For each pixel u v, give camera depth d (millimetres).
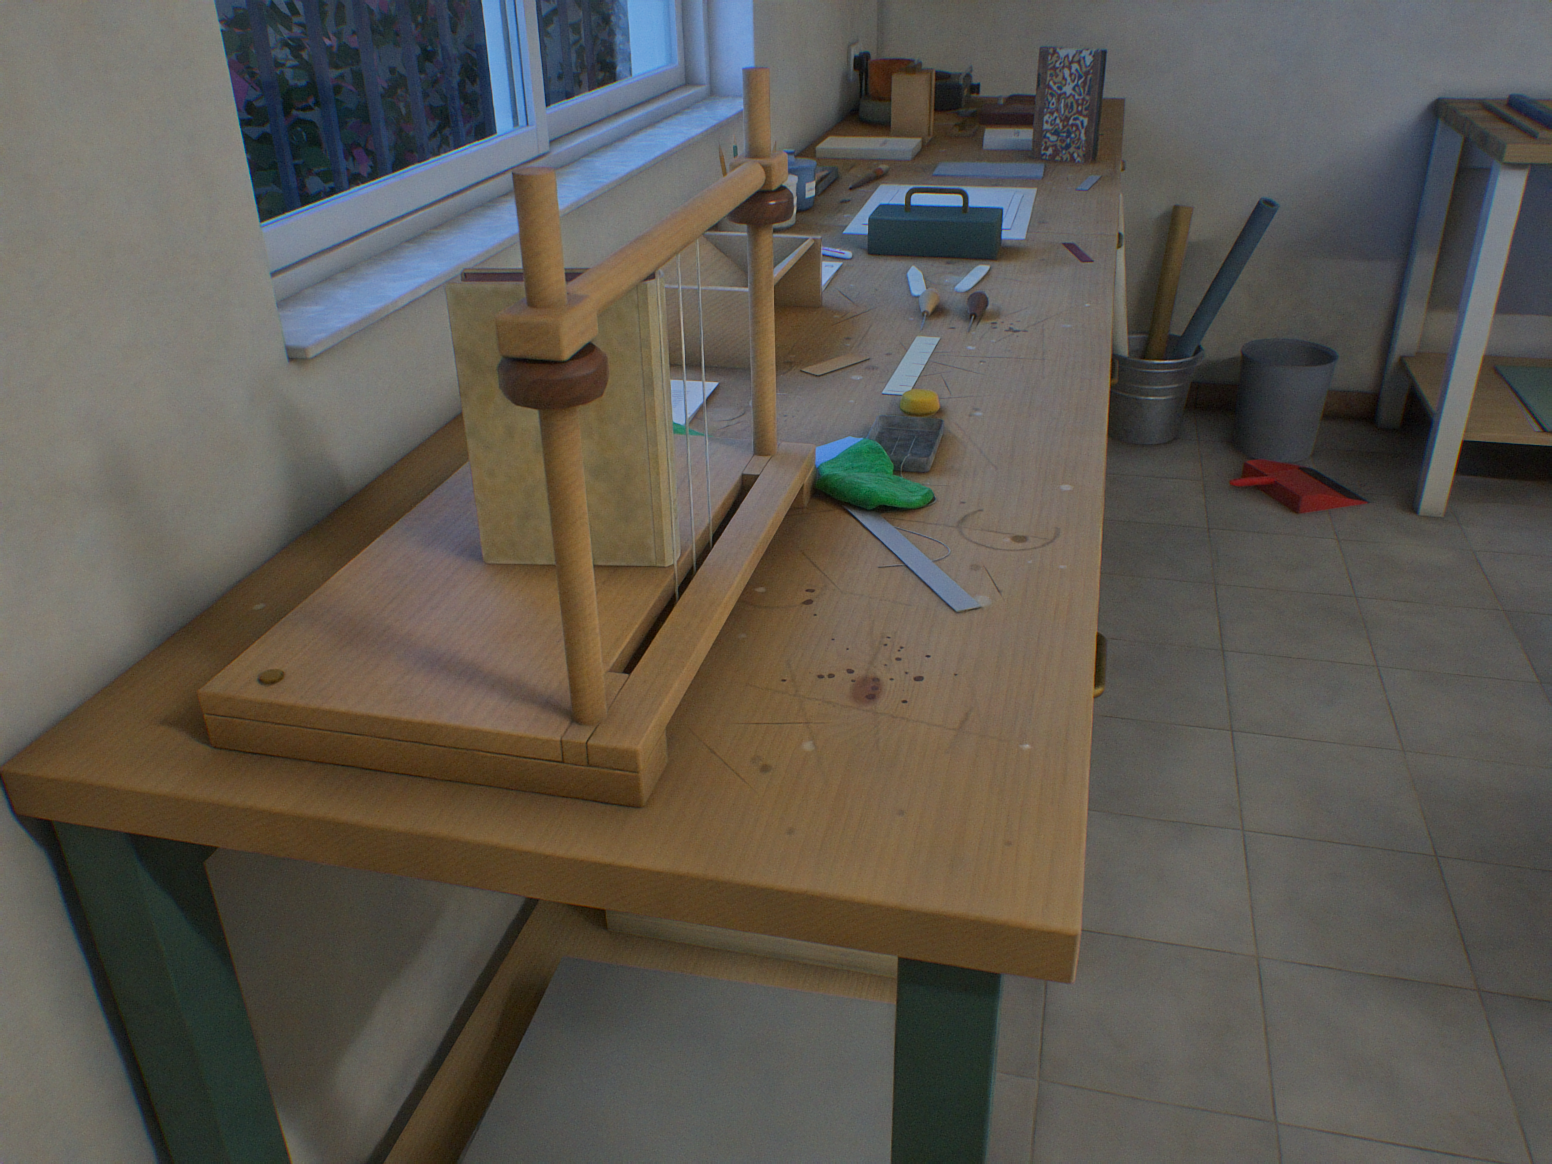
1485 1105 1662
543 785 803
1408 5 3325
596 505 962
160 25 929
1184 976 1869
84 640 915
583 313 679
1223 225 3678
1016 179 2531
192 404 1001
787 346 1610
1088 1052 1750
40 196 839
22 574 855
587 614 760
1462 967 1875
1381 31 3366
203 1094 979
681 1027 1450
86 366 892
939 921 711
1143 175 3668
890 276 1899
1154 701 2507
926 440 1316
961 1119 793
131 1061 1006
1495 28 3302
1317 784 2265
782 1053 1415
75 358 881
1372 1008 1809
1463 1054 1735
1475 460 3529
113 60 889
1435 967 1876
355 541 1136
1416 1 3317
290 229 1257
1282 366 3408
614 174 1785
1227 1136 1628
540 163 1781
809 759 835
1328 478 3438
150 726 883
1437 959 1890
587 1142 1318
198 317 998
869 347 1600
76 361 882
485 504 968
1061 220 2204
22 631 859
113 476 927
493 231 1485
